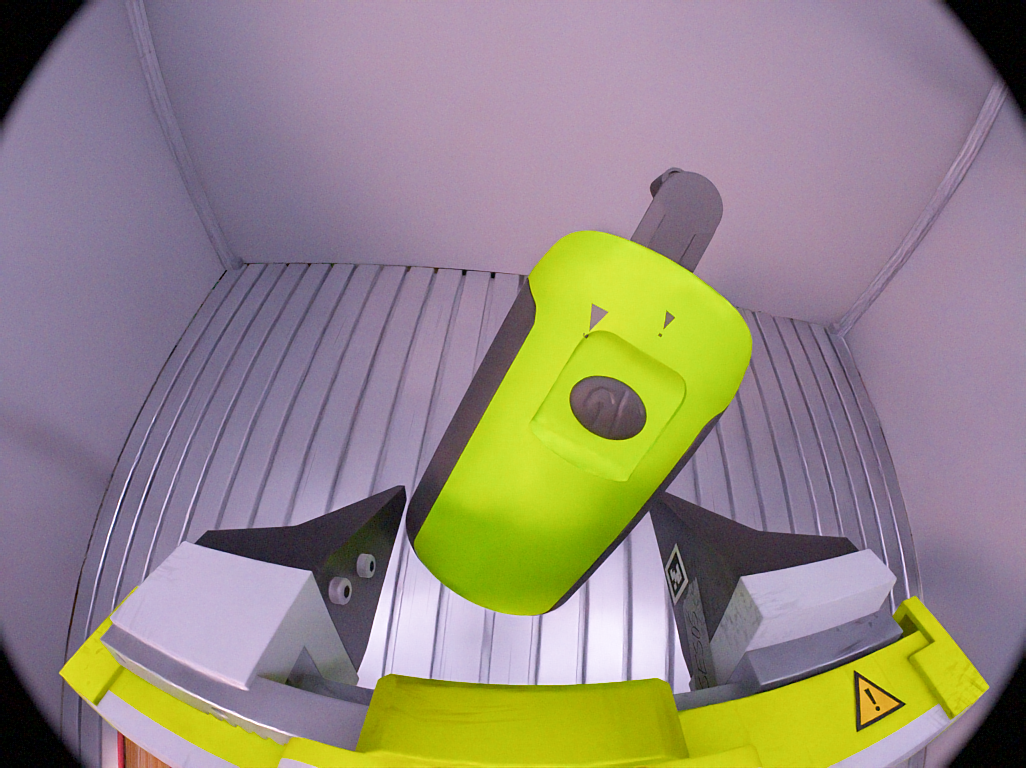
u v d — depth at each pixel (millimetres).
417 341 541
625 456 90
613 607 362
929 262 397
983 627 206
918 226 401
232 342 520
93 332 332
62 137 198
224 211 525
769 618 52
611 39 321
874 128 316
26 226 190
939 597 306
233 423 445
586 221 538
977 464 297
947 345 371
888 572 52
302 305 569
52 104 160
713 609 70
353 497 410
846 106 309
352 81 371
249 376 488
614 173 469
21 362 216
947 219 343
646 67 343
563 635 345
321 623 65
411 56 350
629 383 85
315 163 468
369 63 353
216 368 491
